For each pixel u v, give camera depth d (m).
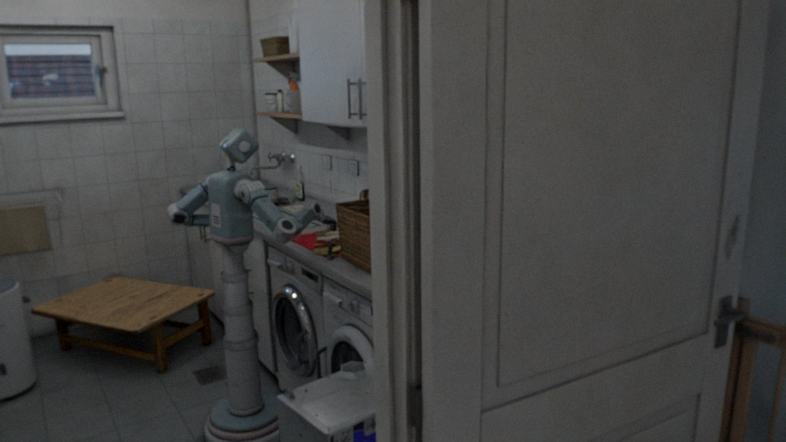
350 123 2.591
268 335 3.144
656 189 1.299
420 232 1.090
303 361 2.655
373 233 1.154
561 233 1.181
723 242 1.461
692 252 1.409
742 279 1.673
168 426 2.853
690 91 1.294
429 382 1.099
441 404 1.109
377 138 1.093
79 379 3.329
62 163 3.812
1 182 3.636
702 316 1.493
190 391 3.187
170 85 4.104
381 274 1.150
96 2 3.754
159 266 4.283
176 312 3.455
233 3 4.243
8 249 3.411
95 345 3.570
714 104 1.345
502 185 1.089
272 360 3.156
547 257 1.174
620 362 1.364
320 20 2.691
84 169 3.892
